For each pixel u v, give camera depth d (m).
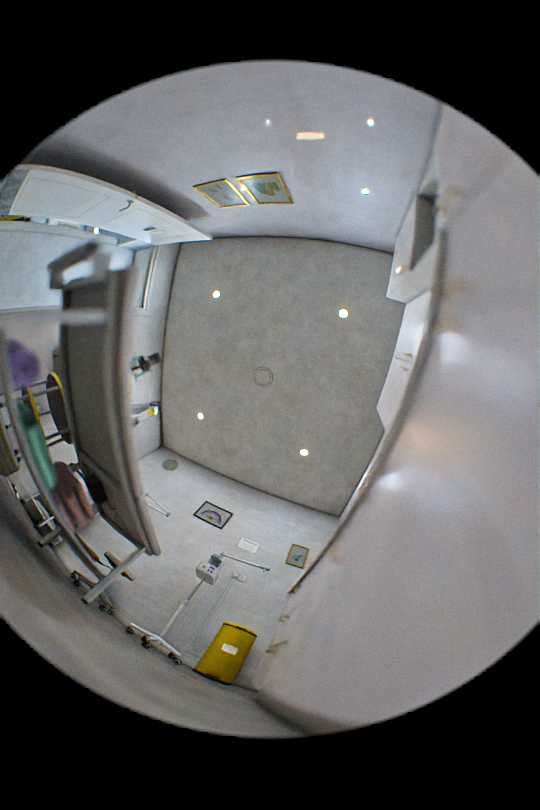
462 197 0.234
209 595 1.370
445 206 0.346
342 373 2.175
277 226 1.688
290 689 0.192
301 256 1.952
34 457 0.453
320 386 2.291
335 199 1.035
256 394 2.566
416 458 0.419
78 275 1.895
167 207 1.316
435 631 0.099
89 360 0.734
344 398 2.238
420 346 0.526
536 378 0.125
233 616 1.209
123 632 0.541
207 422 2.935
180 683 0.212
